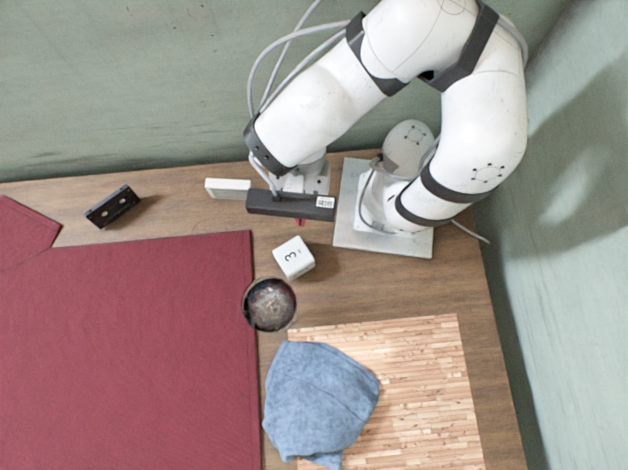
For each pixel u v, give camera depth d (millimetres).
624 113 514
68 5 518
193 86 690
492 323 800
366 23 403
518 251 812
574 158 617
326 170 633
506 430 745
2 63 599
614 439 587
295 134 468
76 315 811
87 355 789
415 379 772
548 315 727
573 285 649
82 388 771
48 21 538
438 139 503
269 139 500
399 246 835
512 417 751
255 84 700
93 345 794
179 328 801
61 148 831
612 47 523
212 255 842
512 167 399
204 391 767
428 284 824
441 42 374
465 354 784
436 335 795
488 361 780
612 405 585
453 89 406
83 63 615
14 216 873
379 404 760
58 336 800
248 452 736
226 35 590
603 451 613
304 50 633
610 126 540
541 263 734
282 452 694
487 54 392
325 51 639
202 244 849
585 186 599
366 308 812
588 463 651
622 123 519
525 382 832
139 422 753
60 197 889
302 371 774
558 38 627
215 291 821
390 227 802
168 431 748
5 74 621
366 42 401
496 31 390
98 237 862
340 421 712
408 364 780
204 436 745
